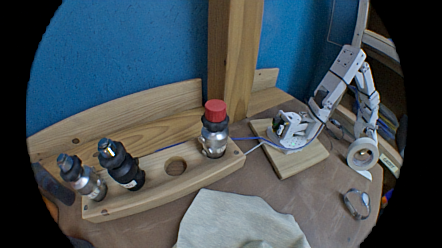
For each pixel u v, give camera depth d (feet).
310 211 0.528
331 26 1.892
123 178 0.428
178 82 1.146
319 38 2.043
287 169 0.746
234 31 0.680
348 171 0.691
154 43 0.859
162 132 1.043
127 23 0.654
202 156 0.735
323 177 0.699
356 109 1.310
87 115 0.757
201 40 1.046
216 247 0.424
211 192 0.630
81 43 0.516
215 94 1.063
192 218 0.517
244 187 0.702
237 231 0.484
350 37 1.593
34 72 0.302
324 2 1.463
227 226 0.508
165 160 0.694
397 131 0.810
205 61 1.193
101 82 0.770
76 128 0.728
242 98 1.063
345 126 1.306
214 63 0.926
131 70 0.876
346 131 1.662
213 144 0.635
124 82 0.892
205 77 1.298
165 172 0.633
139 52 0.834
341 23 1.629
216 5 0.661
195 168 0.669
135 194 0.506
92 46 0.586
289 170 0.739
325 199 0.565
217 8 0.665
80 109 0.741
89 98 0.760
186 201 0.621
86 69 0.639
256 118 1.240
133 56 0.825
